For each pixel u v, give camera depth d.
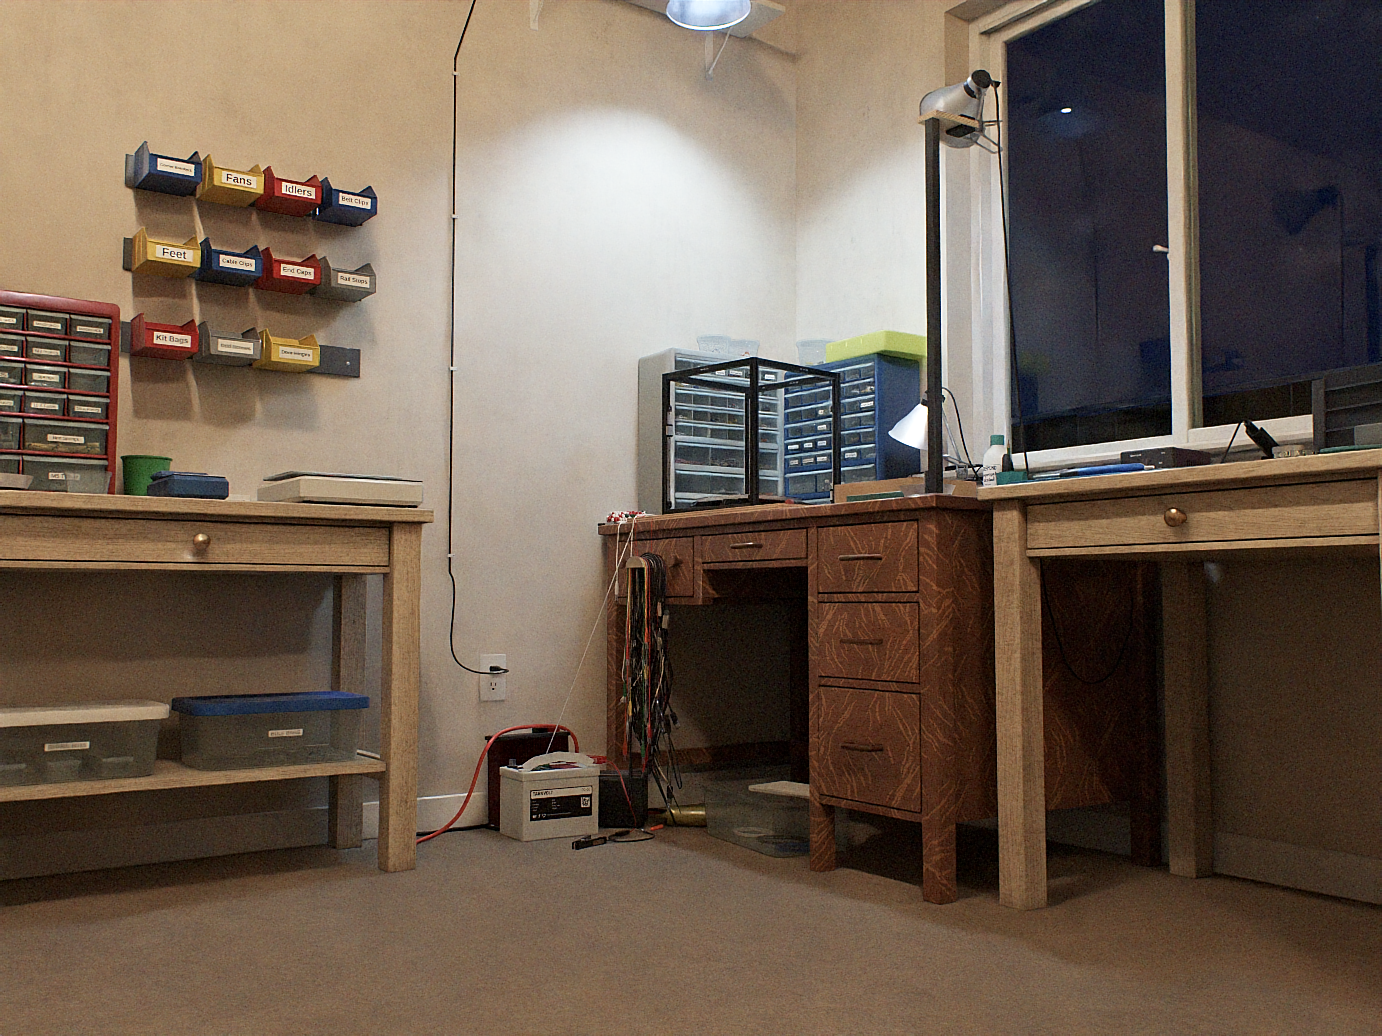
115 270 2.766
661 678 3.068
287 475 2.688
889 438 3.312
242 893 2.450
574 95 3.439
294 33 3.016
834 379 3.174
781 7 3.604
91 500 2.330
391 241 3.123
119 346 2.762
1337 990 1.855
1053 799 2.558
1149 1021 1.709
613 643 3.310
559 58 3.419
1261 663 2.593
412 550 2.692
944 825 2.368
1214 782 2.668
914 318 3.431
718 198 3.695
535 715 3.275
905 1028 1.673
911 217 3.456
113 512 2.387
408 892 2.452
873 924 2.210
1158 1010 1.755
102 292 2.749
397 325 3.120
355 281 2.911
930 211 2.437
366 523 2.659
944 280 3.347
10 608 2.619
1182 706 2.627
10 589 2.621
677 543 3.089
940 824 2.363
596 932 2.153
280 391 2.950
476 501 3.213
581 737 3.347
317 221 3.022
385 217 3.118
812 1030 1.664
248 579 2.887
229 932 2.162
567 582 3.348
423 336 3.157
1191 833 2.601
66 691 2.669
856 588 2.565
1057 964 1.972
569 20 3.443
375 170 3.110
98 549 2.370
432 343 3.169
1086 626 2.644
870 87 3.610
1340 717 2.461
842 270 3.676
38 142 2.696
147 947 2.072
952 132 2.503
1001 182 2.531
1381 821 2.393
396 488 2.674
